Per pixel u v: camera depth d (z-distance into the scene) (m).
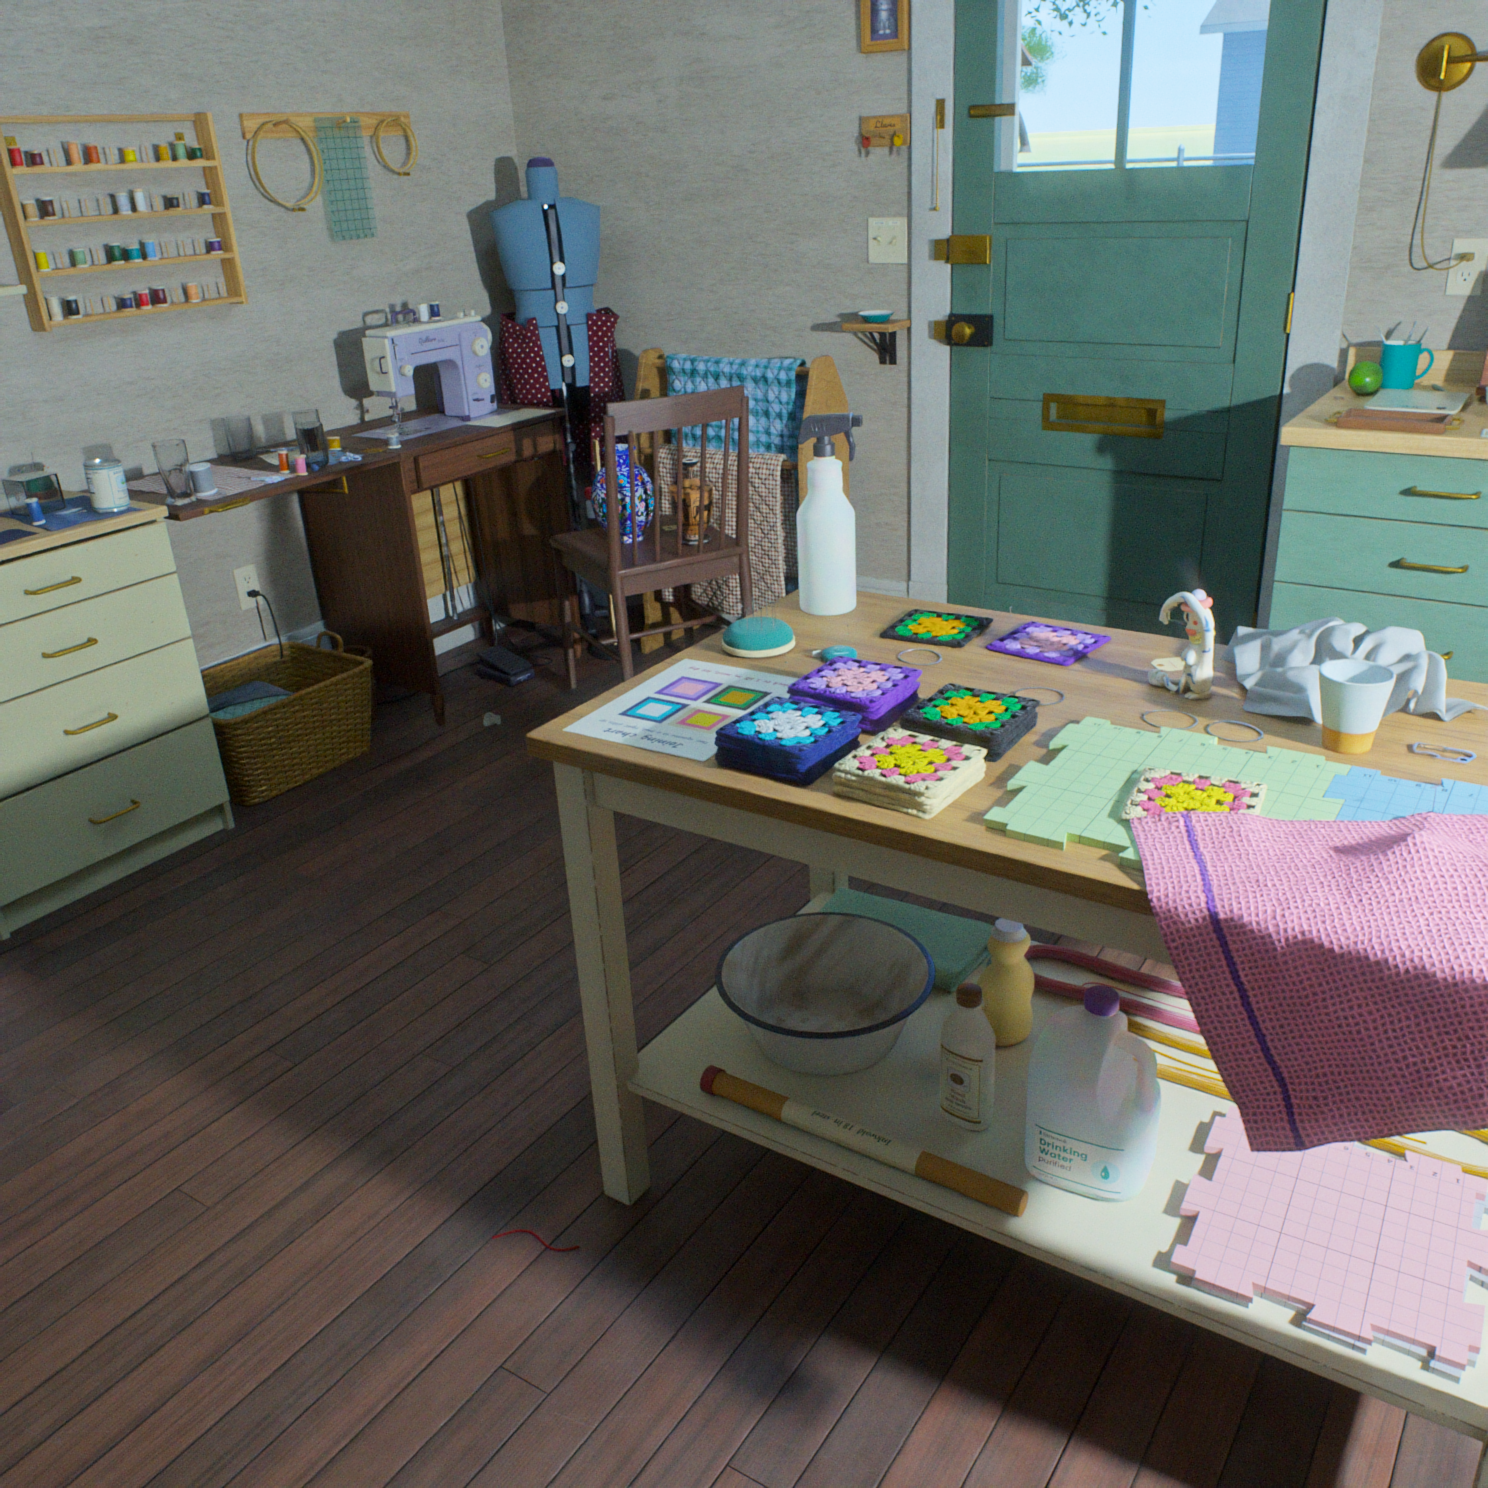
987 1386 1.662
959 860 1.384
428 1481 1.578
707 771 1.561
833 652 1.869
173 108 3.179
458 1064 2.303
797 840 1.545
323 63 3.496
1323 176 2.930
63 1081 2.310
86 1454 1.632
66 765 2.777
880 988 2.036
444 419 3.774
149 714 2.916
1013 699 1.629
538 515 4.012
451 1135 2.136
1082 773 1.489
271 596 3.674
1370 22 2.780
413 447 3.418
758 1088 1.817
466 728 3.663
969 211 3.392
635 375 4.184
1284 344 3.101
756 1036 1.896
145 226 3.176
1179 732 1.577
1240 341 3.150
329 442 3.403
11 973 2.633
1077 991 2.017
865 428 3.805
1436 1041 1.165
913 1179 1.693
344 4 3.515
